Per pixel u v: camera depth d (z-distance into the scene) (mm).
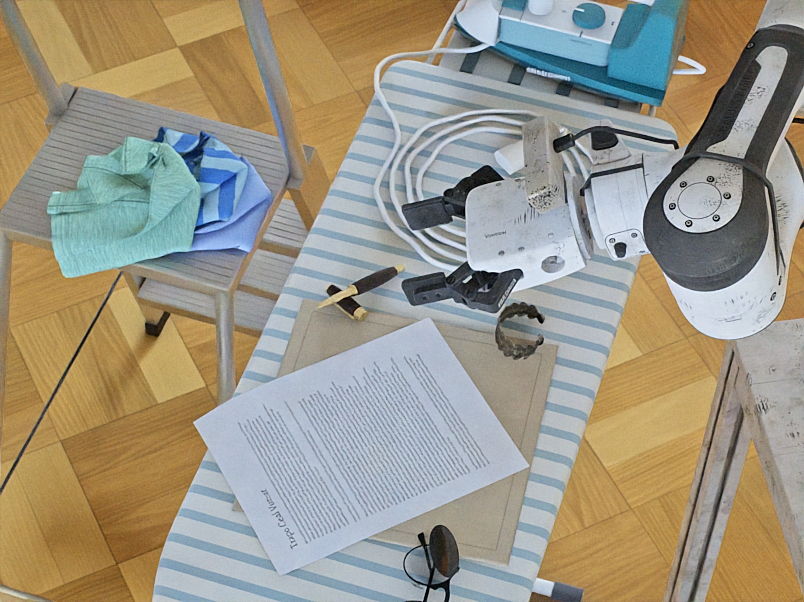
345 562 1857
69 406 3059
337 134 3431
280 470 1920
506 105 2239
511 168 2160
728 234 1485
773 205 1522
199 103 3476
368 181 2163
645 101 2246
